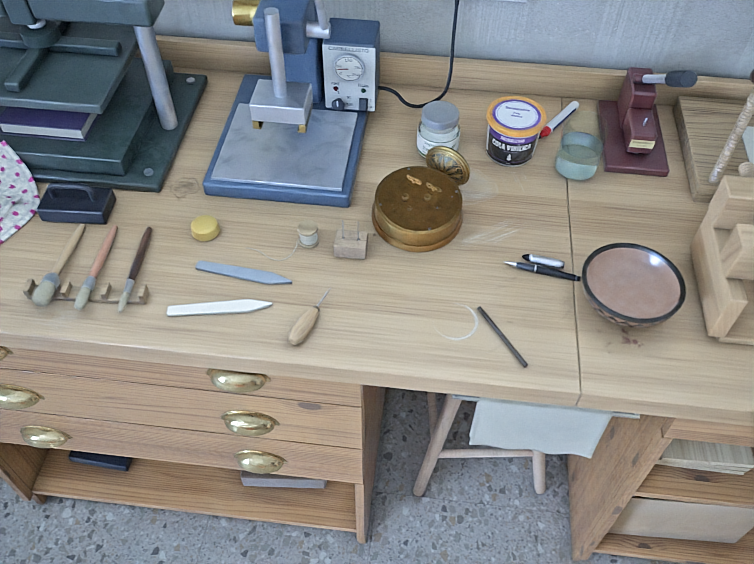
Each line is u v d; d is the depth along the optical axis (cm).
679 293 103.5
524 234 118.2
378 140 132.6
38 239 116.7
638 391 99.9
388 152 130.5
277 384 115.6
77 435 139.9
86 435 139.4
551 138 133.3
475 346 104.4
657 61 136.0
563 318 107.6
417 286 111.2
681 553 164.5
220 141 127.5
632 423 135.0
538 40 135.6
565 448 118.3
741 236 95.9
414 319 107.3
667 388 100.3
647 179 126.6
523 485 183.5
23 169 123.0
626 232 118.7
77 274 112.2
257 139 127.0
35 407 132.5
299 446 132.2
